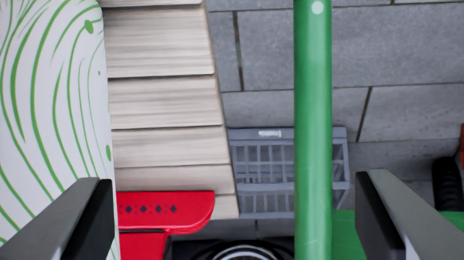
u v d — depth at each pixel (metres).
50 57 0.281
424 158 2.483
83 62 0.290
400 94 2.014
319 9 0.465
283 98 2.012
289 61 1.818
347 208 2.988
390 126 2.218
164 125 0.439
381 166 2.541
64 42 0.287
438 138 2.322
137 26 0.335
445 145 2.379
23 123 0.266
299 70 0.473
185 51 0.357
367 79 1.924
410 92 2.004
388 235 0.109
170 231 0.550
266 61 1.814
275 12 1.608
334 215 0.530
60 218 0.114
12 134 0.263
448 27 1.693
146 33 0.341
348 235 0.527
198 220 0.543
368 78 1.919
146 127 0.441
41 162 0.262
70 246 0.107
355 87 1.967
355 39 1.729
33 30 0.283
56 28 0.288
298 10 0.469
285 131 2.181
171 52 0.358
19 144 0.262
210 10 1.592
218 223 3.122
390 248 0.105
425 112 2.132
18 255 0.101
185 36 0.344
